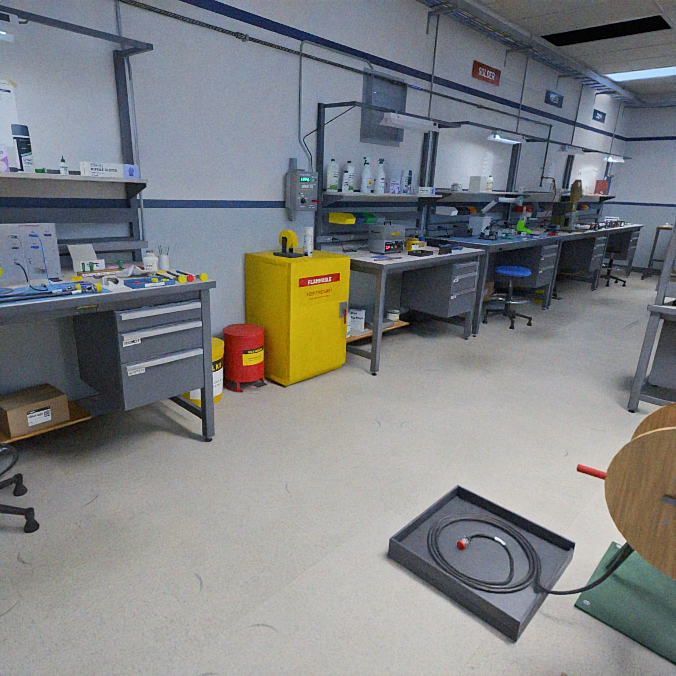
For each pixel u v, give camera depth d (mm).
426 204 4721
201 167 3055
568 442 2871
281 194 3557
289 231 3314
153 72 2721
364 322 4385
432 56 4438
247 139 3246
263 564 1860
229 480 2360
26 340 2575
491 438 2872
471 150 5293
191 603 1682
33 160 2413
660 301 3051
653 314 3098
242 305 3536
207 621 1618
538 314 5813
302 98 3495
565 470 2582
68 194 2556
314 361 3515
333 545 1971
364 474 2457
